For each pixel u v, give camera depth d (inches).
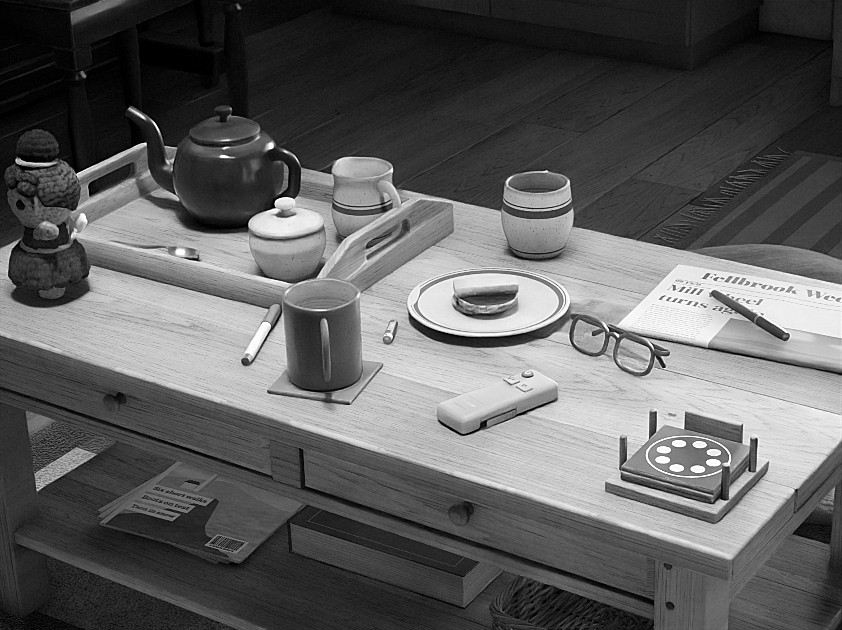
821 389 75.70
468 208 94.89
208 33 169.74
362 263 85.33
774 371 77.29
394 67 176.33
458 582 84.09
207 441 81.09
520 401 74.25
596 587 71.47
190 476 95.08
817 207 140.42
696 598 68.43
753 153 152.17
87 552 89.80
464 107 165.04
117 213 94.95
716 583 68.75
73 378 84.71
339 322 75.23
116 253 88.45
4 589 93.64
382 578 86.62
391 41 184.15
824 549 87.95
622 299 84.26
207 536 89.74
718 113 161.45
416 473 71.69
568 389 76.42
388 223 86.58
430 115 163.32
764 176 146.83
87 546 90.29
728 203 141.88
